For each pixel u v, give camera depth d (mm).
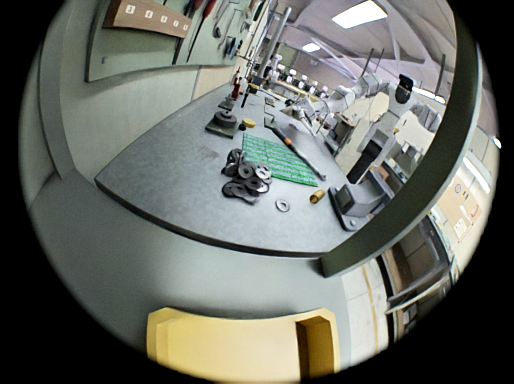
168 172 277
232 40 698
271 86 6173
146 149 297
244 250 220
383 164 1494
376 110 2432
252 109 867
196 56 446
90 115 137
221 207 263
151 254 90
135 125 293
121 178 204
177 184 264
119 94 200
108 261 55
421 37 898
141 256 83
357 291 665
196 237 205
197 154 363
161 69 316
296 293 102
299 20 3151
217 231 218
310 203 361
